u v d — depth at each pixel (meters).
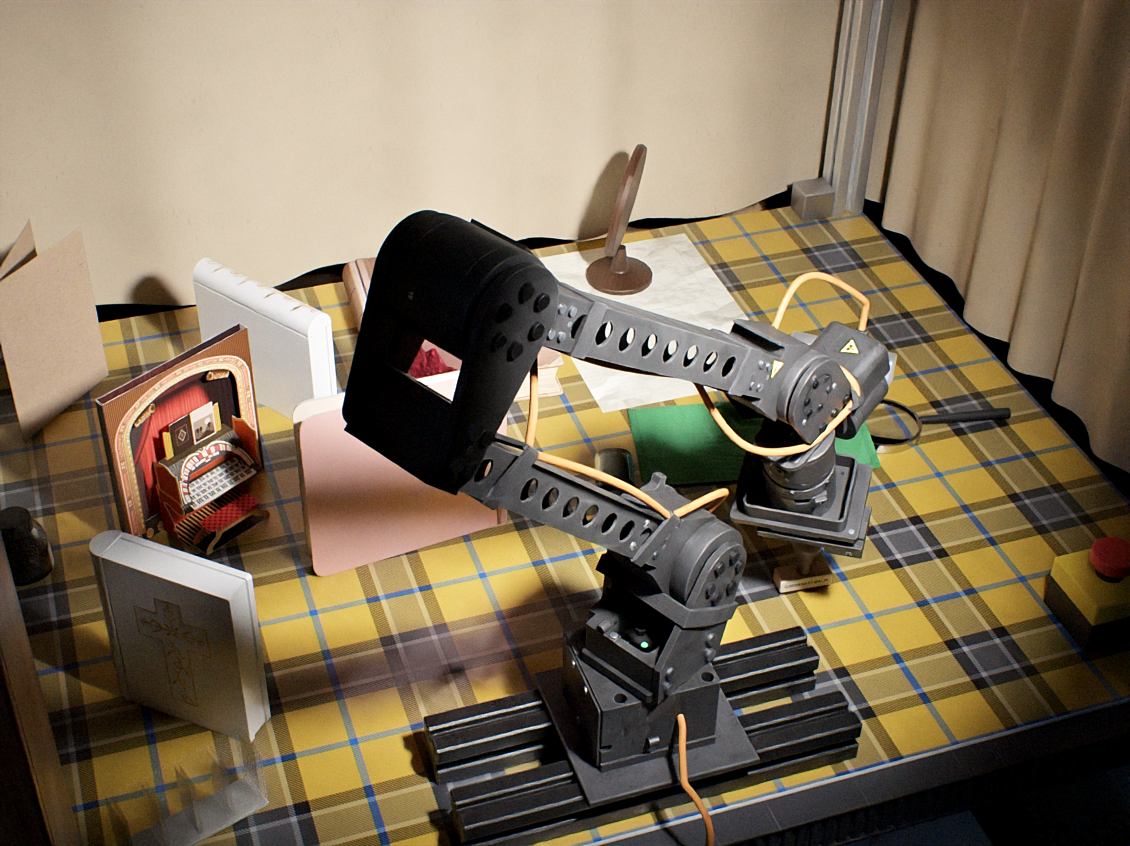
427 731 1.301
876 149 1.988
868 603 1.474
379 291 0.902
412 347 0.944
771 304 1.846
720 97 1.899
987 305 1.786
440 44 1.746
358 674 1.397
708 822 1.220
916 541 1.540
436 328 0.879
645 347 1.095
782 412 1.208
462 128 1.813
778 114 1.963
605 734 1.236
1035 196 1.687
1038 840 2.259
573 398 1.705
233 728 1.332
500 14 1.757
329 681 1.390
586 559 1.514
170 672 1.323
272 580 1.485
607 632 1.231
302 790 1.299
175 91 1.679
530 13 1.777
